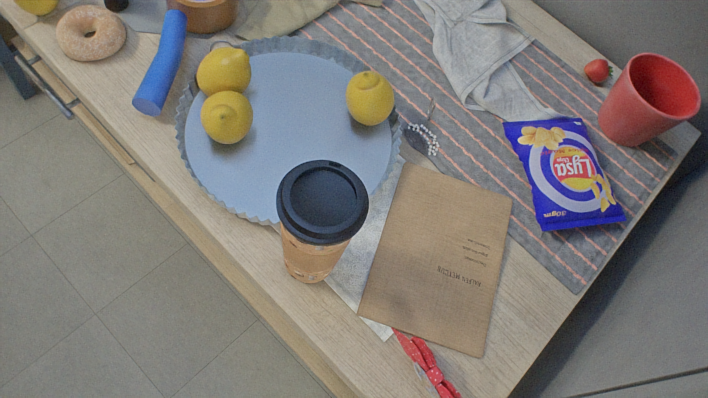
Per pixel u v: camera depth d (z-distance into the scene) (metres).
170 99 0.664
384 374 0.554
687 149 0.768
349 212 0.456
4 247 1.419
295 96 0.690
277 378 1.382
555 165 0.652
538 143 0.668
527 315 0.609
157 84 0.620
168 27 0.662
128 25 0.706
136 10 0.718
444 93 0.735
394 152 0.660
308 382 1.390
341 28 0.759
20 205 1.478
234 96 0.599
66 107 0.784
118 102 0.650
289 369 1.398
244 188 0.619
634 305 0.590
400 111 0.708
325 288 0.586
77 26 0.665
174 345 1.378
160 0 0.732
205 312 1.429
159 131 0.641
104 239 1.474
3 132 1.570
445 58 0.745
